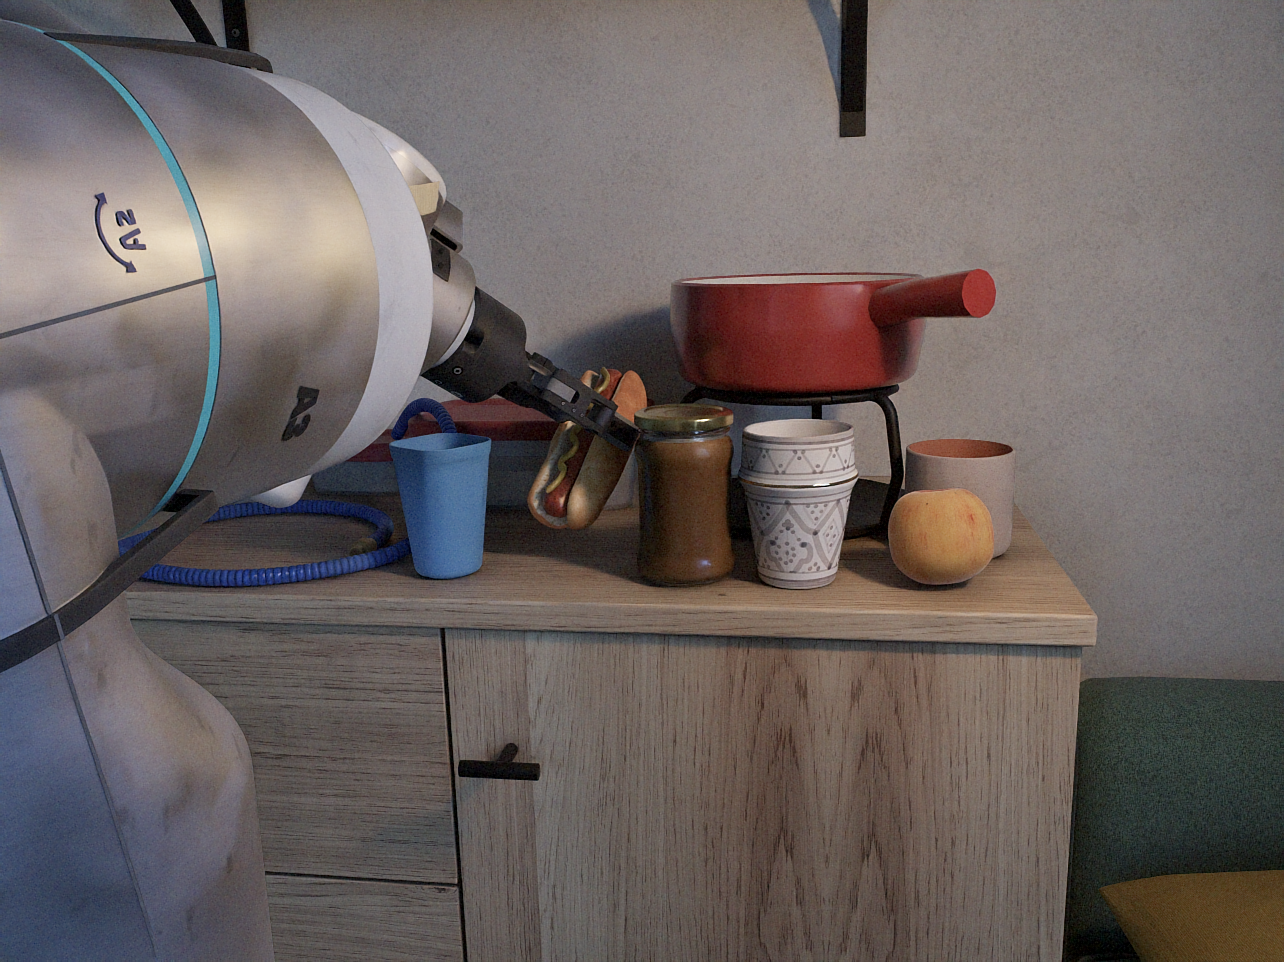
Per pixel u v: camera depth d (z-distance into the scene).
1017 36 1.026
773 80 1.068
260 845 0.272
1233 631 1.117
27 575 0.195
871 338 0.853
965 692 0.738
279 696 0.820
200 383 0.234
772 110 1.074
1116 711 0.994
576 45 1.089
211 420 0.242
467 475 0.802
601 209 1.120
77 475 0.206
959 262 1.079
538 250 1.140
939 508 0.743
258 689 0.822
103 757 0.211
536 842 0.814
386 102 1.130
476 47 1.104
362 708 0.812
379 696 0.807
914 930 0.783
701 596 0.766
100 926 0.214
